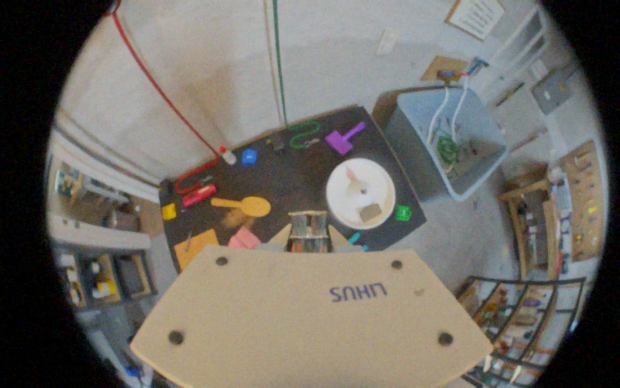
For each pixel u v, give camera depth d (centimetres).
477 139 99.6
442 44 47.9
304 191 59.8
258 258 8.1
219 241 51.6
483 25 31.3
